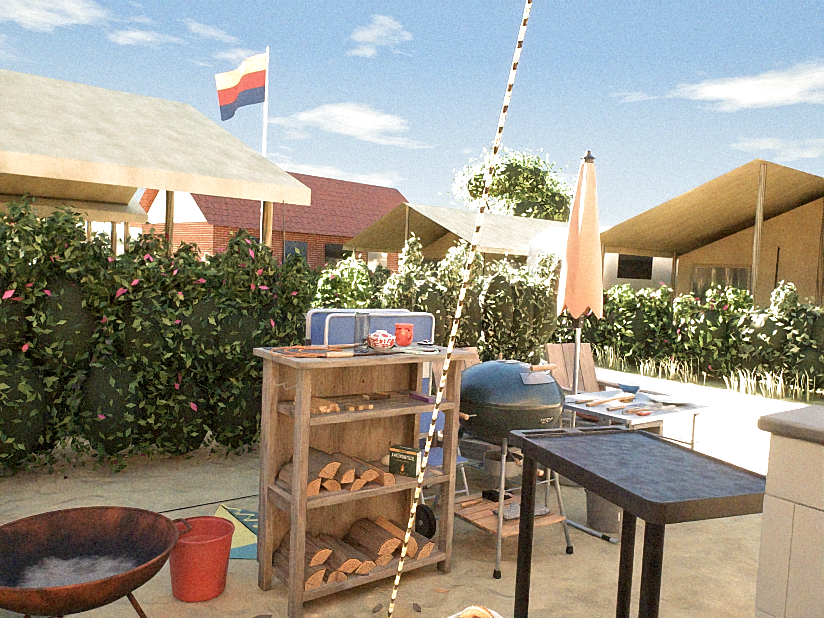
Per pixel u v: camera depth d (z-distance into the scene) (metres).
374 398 2.934
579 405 3.657
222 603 2.677
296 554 2.542
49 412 4.062
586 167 4.372
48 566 2.312
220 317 4.350
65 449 4.656
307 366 2.444
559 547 3.393
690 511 1.513
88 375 4.063
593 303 4.351
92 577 2.295
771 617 1.230
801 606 1.189
